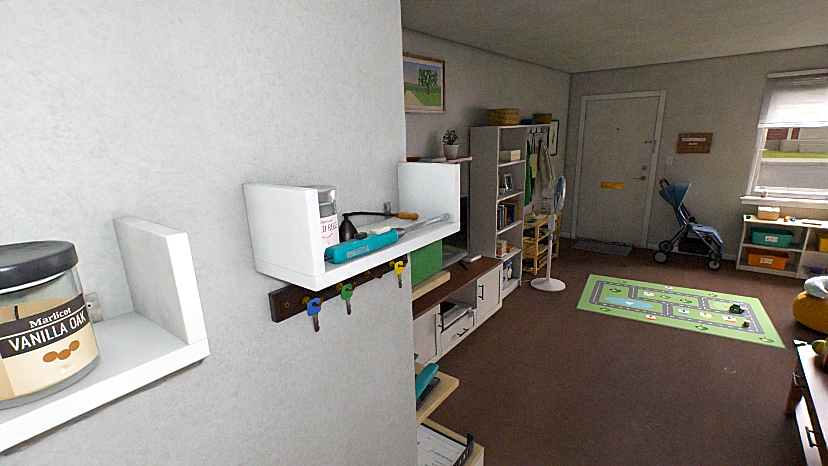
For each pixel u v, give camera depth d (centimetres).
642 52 411.4
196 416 48.5
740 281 436.6
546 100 504.0
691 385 270.0
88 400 29.1
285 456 60.5
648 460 212.1
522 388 271.2
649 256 523.8
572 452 218.1
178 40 41.5
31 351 26.9
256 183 48.8
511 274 434.8
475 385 275.7
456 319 310.3
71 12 34.8
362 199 66.1
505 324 357.9
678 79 491.8
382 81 66.0
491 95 387.4
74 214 36.7
